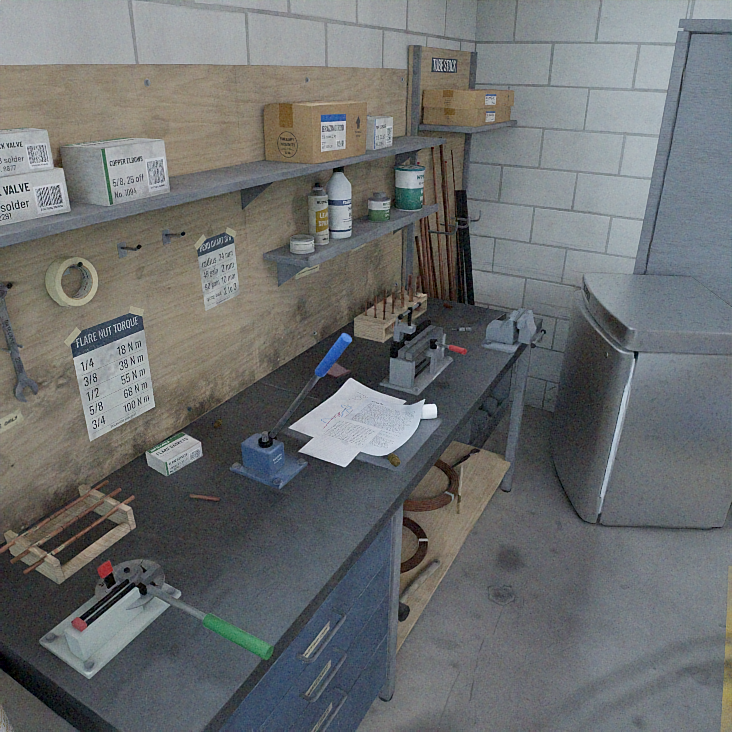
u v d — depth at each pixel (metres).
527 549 2.557
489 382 2.010
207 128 1.552
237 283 1.799
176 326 1.618
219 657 1.050
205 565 1.251
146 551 1.284
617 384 2.355
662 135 2.764
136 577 1.123
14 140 0.997
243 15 1.598
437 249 3.101
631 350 2.305
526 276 3.361
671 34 2.592
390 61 2.327
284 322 2.061
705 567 2.453
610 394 2.390
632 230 2.993
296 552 1.290
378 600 1.604
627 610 2.255
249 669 1.030
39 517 1.363
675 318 2.365
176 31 1.419
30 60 1.132
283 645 1.108
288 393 1.929
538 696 1.935
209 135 1.564
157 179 1.252
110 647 1.048
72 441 1.401
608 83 2.793
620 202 2.970
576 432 2.710
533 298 3.389
